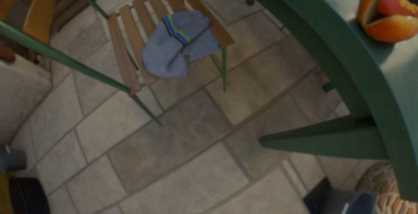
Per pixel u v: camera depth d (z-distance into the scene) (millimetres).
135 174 782
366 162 731
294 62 905
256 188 750
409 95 81
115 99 882
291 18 219
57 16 937
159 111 856
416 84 83
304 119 821
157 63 382
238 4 1021
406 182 79
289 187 741
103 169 790
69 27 1077
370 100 113
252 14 1000
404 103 79
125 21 457
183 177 776
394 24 57
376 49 92
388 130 99
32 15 113
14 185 573
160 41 391
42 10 137
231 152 802
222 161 789
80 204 733
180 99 870
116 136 832
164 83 892
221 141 815
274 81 878
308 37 213
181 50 406
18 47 944
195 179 772
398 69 87
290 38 948
